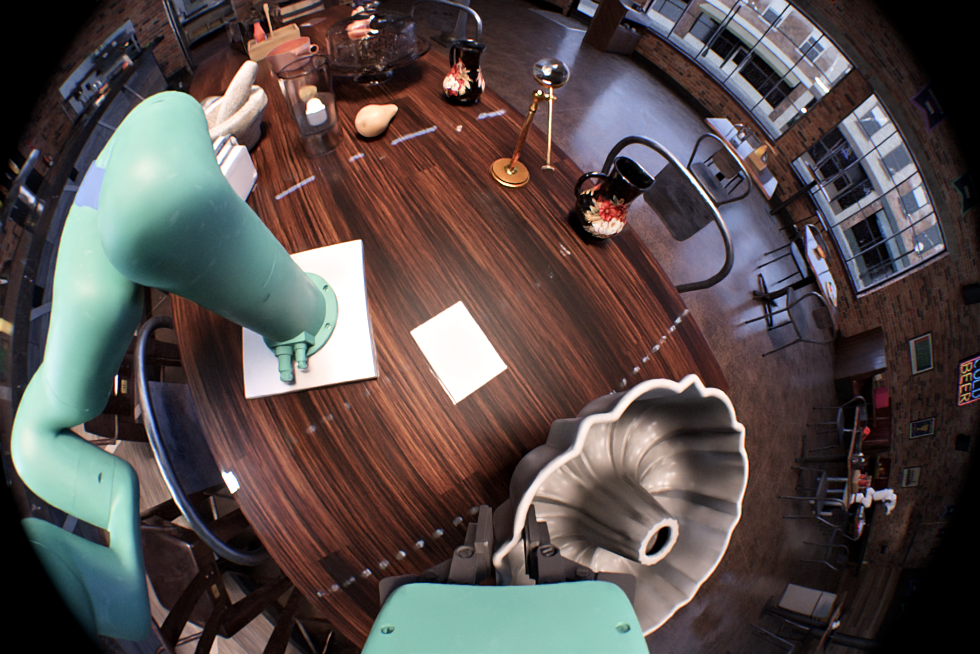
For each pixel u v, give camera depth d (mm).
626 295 467
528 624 61
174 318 294
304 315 279
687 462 243
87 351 53
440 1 709
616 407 159
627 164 370
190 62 1466
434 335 384
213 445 268
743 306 1870
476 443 355
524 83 2094
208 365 297
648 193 681
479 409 369
